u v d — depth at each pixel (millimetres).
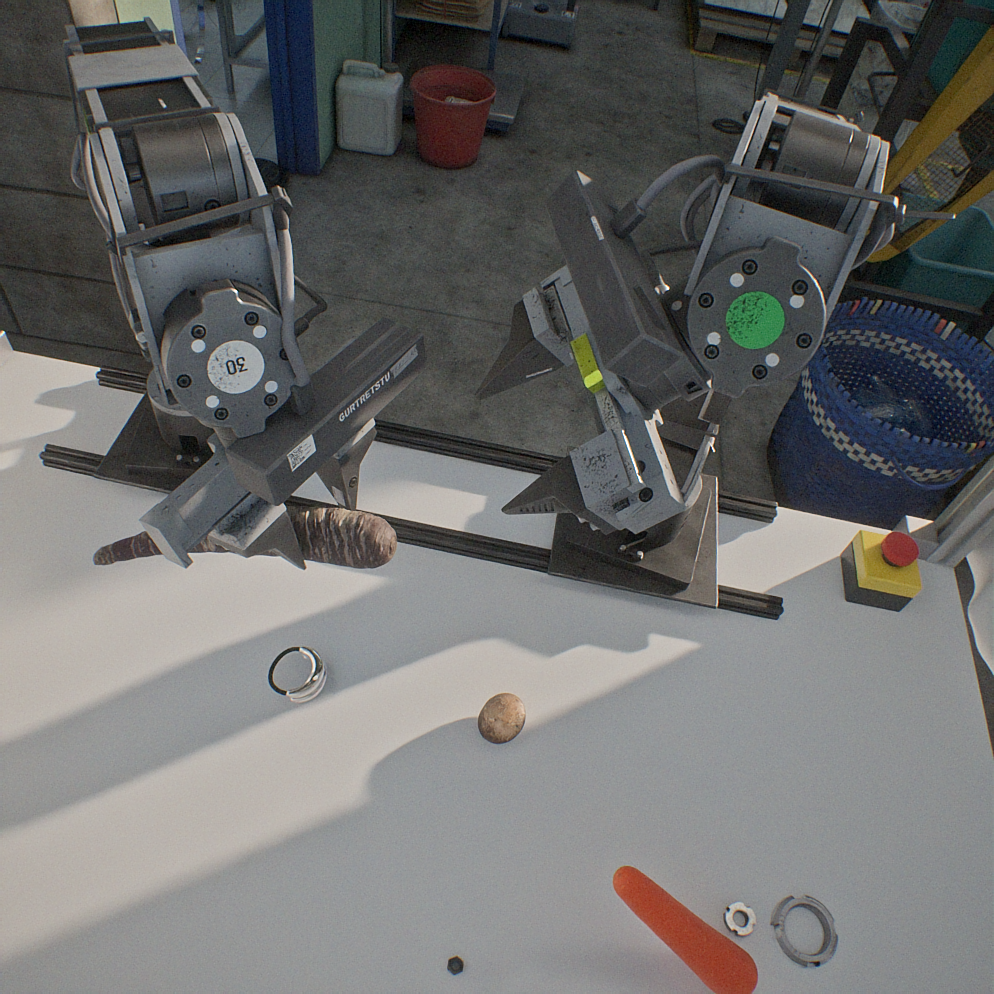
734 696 809
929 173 3426
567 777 738
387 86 2759
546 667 807
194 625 790
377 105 2788
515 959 638
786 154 376
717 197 374
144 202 601
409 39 3647
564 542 867
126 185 352
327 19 2559
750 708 802
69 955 600
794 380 2415
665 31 4078
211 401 364
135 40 511
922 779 772
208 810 683
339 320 2347
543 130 3216
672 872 694
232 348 355
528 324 500
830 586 908
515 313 511
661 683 809
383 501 912
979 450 1640
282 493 383
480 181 2912
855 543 900
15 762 686
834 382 1698
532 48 3732
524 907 664
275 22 2405
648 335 348
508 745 752
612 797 731
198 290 347
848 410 1681
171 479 865
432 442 949
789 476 1972
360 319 2360
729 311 354
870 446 1690
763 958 656
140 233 337
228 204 379
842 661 848
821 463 1836
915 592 860
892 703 822
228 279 355
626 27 4046
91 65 456
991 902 703
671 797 737
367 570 853
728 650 841
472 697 778
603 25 4026
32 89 1355
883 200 337
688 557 859
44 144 1443
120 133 385
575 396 2257
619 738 768
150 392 829
